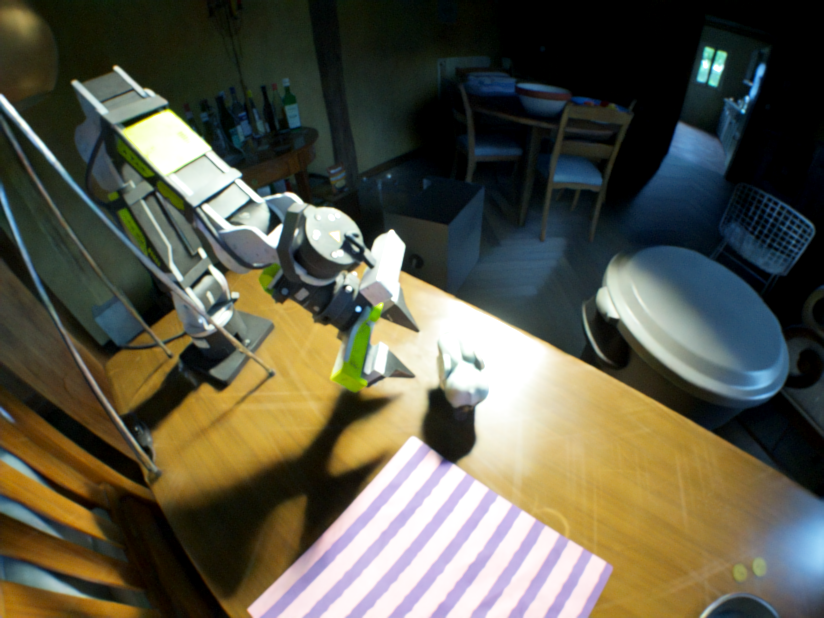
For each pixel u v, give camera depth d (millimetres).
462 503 370
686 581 267
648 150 3131
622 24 2375
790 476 760
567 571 303
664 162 3413
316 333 568
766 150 2285
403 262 1552
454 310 591
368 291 308
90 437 1200
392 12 2061
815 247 1136
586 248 2024
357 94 2312
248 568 316
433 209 1384
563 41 2897
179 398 481
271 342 558
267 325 565
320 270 298
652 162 3187
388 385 491
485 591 299
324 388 491
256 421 454
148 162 235
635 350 630
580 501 358
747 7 1798
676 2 2268
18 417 451
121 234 271
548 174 1793
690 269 719
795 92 1989
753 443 1042
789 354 841
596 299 740
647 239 2112
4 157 773
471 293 1757
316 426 449
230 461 411
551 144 2466
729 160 3320
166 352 526
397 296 441
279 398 481
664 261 742
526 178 1934
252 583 304
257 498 377
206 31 1259
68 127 989
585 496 362
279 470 404
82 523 473
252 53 1540
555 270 1871
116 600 482
